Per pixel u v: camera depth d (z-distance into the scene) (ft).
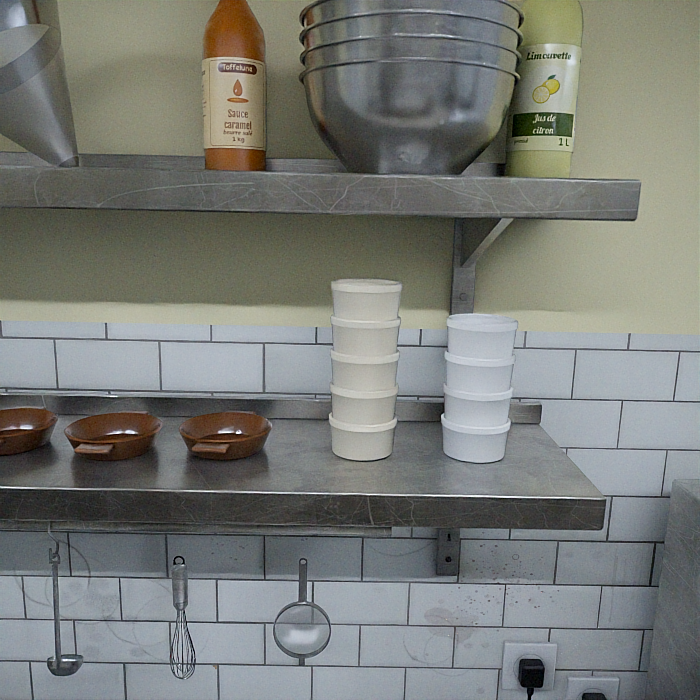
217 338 3.193
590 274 3.137
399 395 3.255
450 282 3.142
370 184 2.156
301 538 3.409
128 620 3.501
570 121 2.647
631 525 3.401
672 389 3.254
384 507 2.388
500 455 2.704
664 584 3.148
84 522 3.067
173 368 3.222
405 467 2.620
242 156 2.657
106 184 2.153
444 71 2.140
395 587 3.468
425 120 2.202
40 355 3.207
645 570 3.454
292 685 3.585
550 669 3.536
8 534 3.398
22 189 2.155
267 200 2.165
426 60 2.107
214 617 3.500
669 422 3.289
